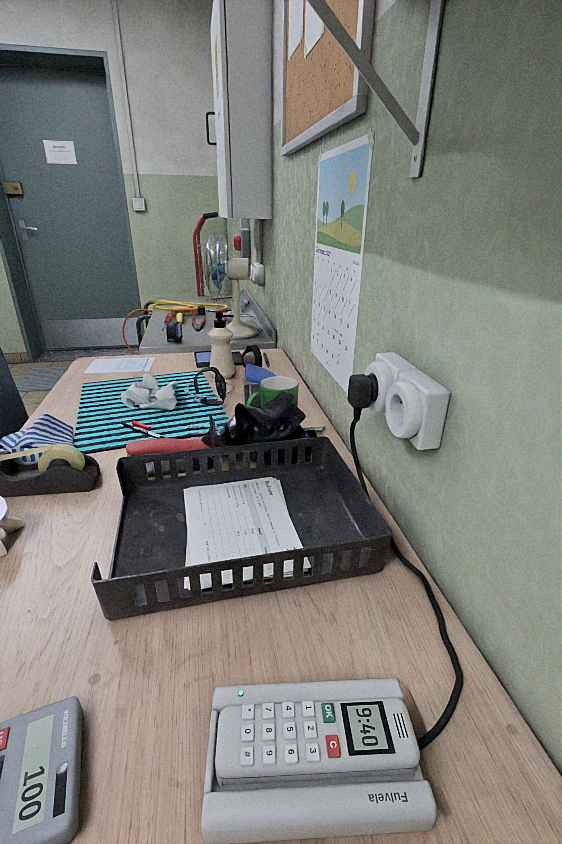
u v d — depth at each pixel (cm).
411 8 49.0
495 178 37.6
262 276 167.8
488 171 38.4
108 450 80.3
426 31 46.4
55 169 325.0
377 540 50.6
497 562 41.2
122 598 45.7
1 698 39.5
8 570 53.5
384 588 51.6
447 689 40.7
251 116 129.7
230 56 122.4
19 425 103.1
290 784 32.4
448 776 34.4
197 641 45.0
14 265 331.4
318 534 59.5
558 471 33.1
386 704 35.1
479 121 39.1
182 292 351.9
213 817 29.7
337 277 81.5
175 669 42.2
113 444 81.6
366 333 69.5
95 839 30.8
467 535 45.8
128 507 64.4
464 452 45.2
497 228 37.8
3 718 38.0
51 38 269.9
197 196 323.7
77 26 269.8
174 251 337.3
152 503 65.4
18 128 310.2
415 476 56.4
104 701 39.4
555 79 30.8
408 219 53.3
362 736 32.9
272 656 43.5
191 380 112.8
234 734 33.0
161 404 94.6
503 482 39.5
